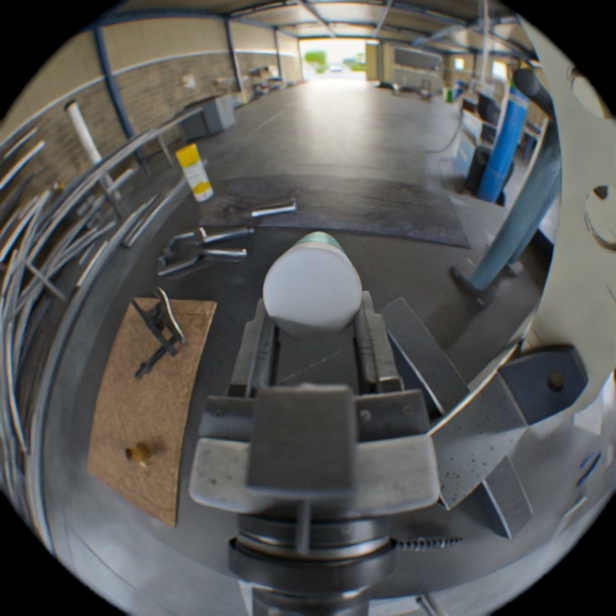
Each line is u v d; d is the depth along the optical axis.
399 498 0.054
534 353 0.185
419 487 0.055
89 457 0.264
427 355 0.302
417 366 0.296
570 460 0.159
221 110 3.418
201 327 0.424
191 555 0.184
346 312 0.138
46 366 1.156
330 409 0.063
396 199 0.597
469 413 0.231
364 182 0.656
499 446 0.195
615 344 0.065
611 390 0.176
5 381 0.635
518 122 0.801
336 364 0.371
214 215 0.629
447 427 0.228
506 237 0.287
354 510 0.053
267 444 0.057
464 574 0.110
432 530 0.196
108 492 0.229
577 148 0.052
